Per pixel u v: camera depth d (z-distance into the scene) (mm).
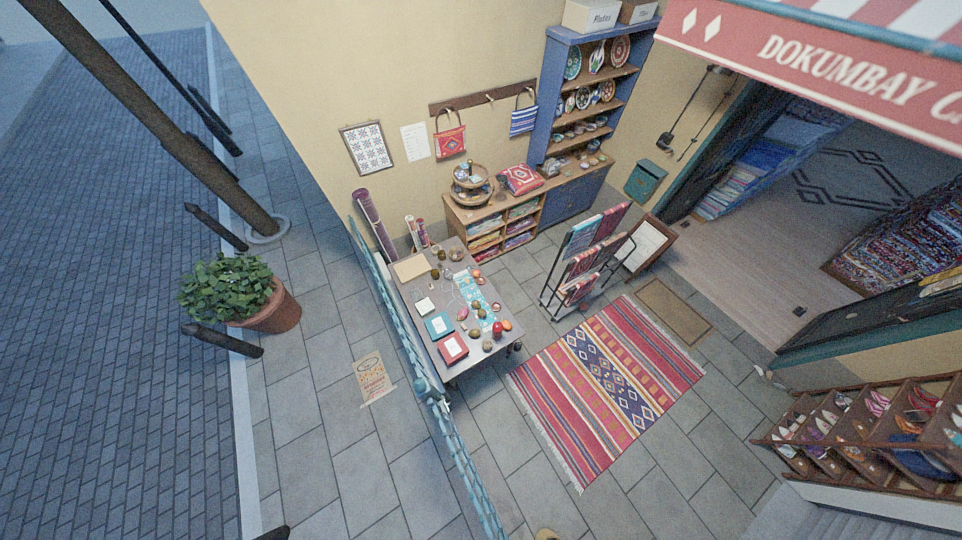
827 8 935
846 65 944
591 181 3224
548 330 2832
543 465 2182
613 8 1870
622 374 2592
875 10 873
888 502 1630
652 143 2687
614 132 2994
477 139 2395
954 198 2467
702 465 2205
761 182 3476
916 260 2727
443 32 1663
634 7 1940
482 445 2249
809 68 1014
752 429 2359
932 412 1517
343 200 2155
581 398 2464
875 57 890
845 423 1870
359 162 1985
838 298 3132
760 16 1062
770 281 3245
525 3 1782
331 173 1946
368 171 2066
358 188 2146
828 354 2203
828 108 3568
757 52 1110
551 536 1773
